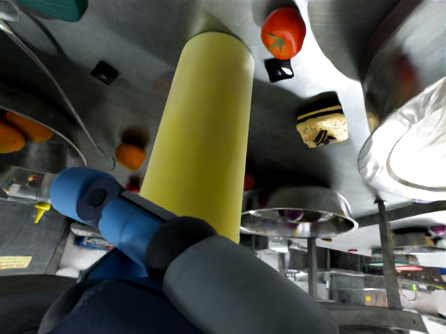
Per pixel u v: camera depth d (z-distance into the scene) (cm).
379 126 21.4
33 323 27.6
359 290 366.6
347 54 31.8
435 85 16.5
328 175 65.6
